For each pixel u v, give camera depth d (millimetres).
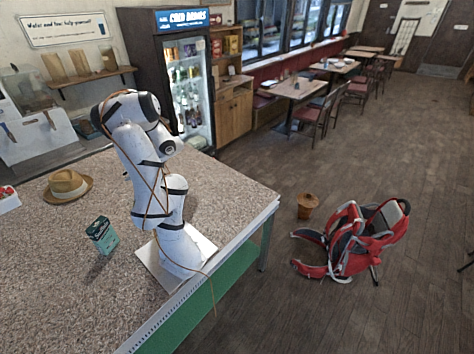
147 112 705
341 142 3488
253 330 1543
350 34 6640
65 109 1989
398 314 1609
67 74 1901
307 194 2172
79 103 2053
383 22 6350
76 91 1998
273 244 2074
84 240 1106
